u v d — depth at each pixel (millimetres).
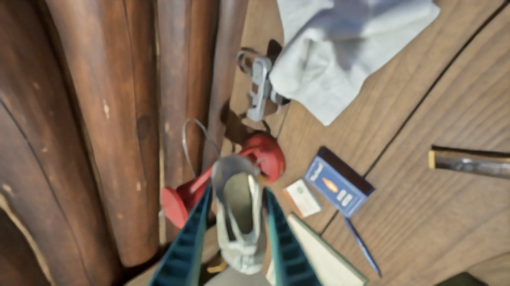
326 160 518
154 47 563
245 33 604
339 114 498
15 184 522
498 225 383
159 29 547
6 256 619
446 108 373
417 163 427
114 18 433
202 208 178
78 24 424
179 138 736
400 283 528
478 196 384
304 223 673
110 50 462
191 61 595
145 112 602
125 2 430
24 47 393
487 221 389
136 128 603
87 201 654
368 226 537
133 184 712
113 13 428
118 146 606
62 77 484
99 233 760
